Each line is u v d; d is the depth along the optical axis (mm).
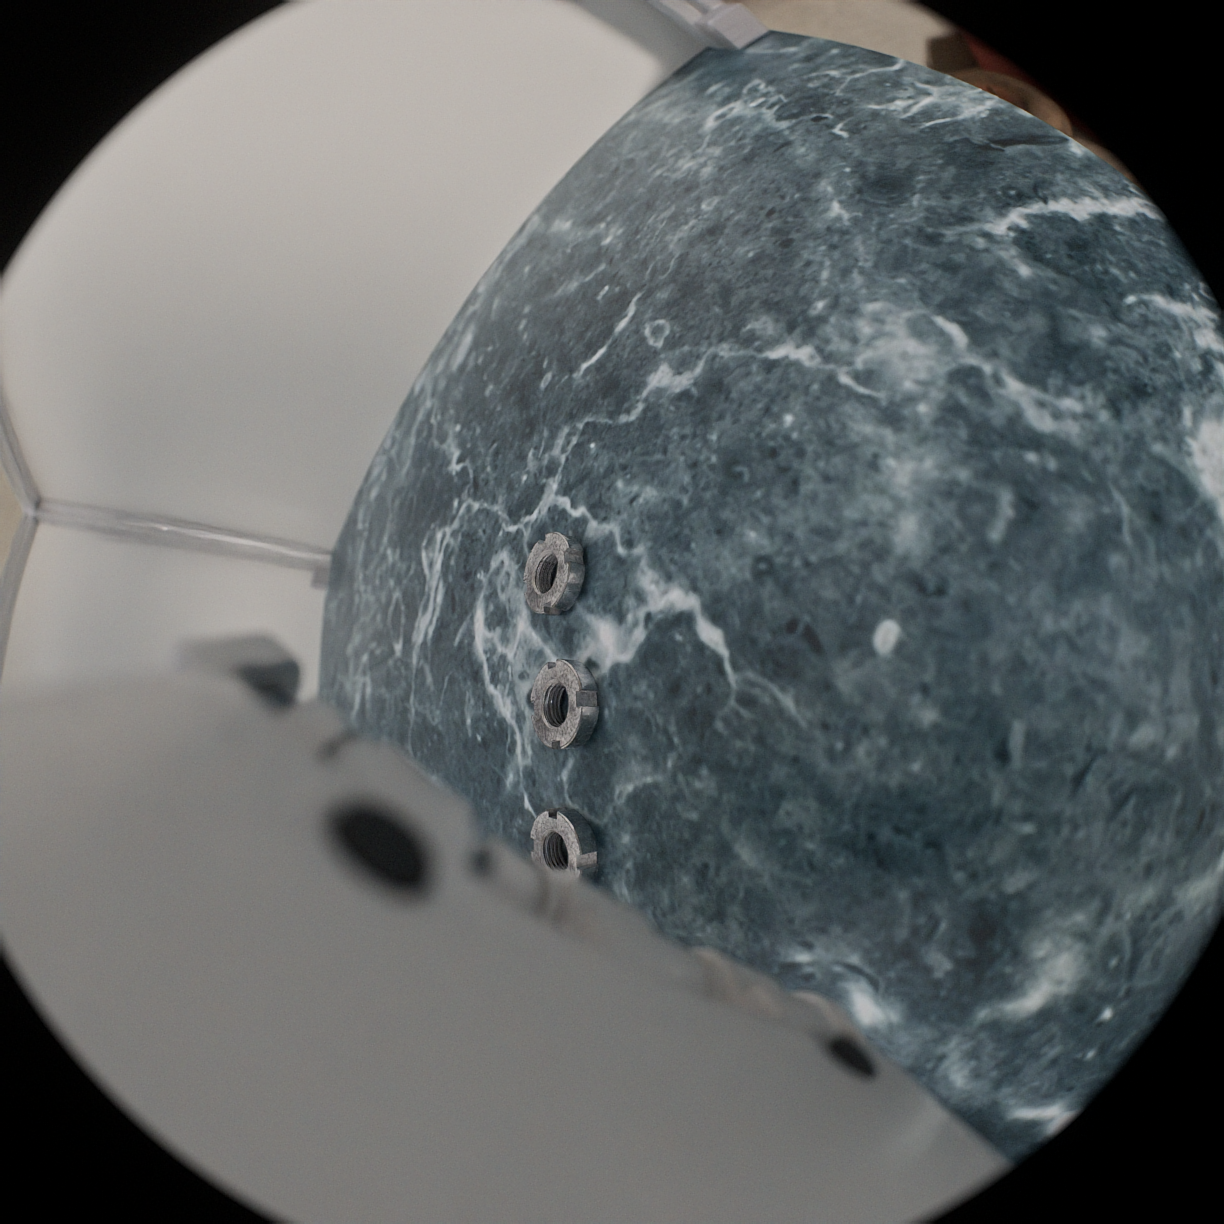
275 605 626
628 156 175
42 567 346
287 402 392
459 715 206
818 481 90
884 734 73
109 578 437
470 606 211
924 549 71
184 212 160
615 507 140
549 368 189
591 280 176
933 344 69
